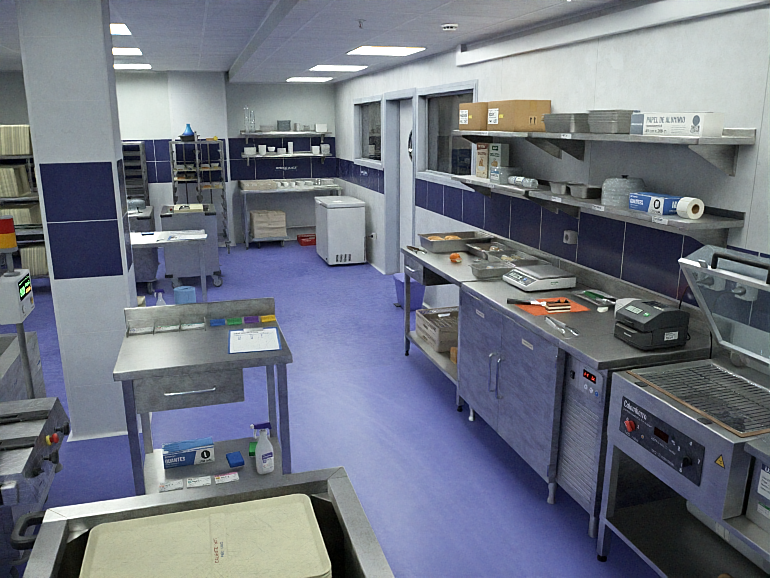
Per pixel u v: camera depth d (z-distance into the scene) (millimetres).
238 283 7654
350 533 1515
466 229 5567
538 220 4378
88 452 3687
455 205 5762
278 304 6752
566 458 2984
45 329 5939
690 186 2995
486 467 3525
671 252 3154
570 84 3879
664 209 2842
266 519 1567
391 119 7589
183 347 2793
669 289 3188
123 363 2605
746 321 2737
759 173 2612
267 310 3226
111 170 3551
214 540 1478
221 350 2755
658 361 2698
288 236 9868
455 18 3984
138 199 9273
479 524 3018
